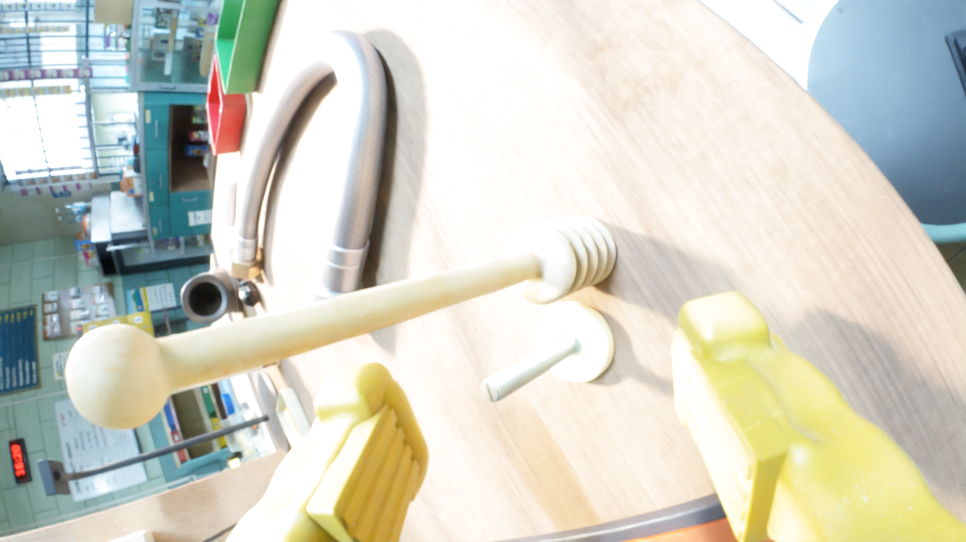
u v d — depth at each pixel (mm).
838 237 64
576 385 116
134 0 1219
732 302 65
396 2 152
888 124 358
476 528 165
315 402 72
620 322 103
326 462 59
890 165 366
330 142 208
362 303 54
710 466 57
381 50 164
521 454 137
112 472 1615
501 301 133
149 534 285
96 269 2263
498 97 121
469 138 133
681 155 86
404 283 61
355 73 146
